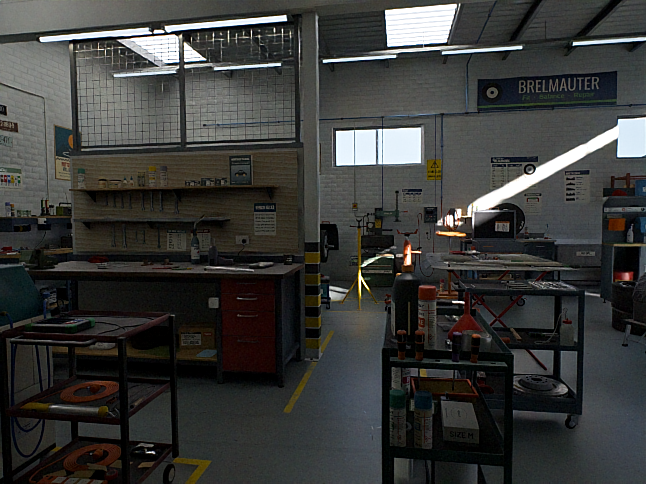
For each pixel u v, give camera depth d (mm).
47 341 1822
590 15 6955
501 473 2352
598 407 3136
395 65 8855
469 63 8614
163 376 3824
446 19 7049
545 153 8463
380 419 2984
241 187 4135
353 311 6319
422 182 8883
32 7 4474
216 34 7576
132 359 3773
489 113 8599
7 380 1961
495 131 8597
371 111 8982
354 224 9161
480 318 2114
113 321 2196
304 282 4219
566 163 8408
